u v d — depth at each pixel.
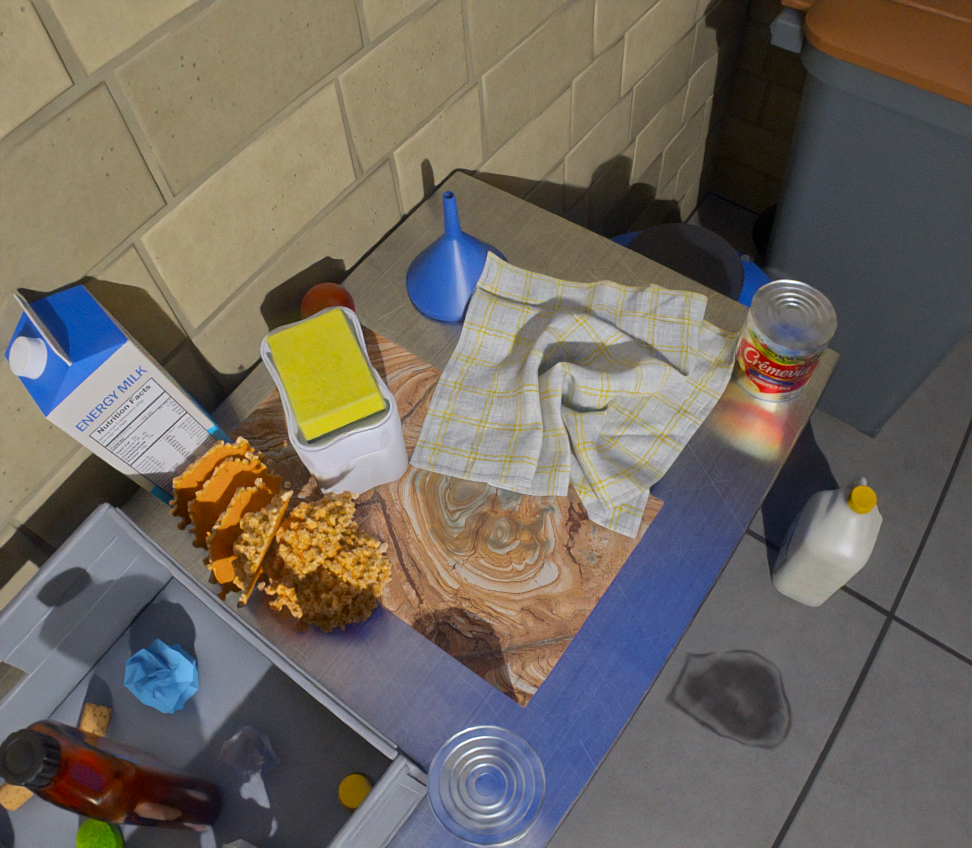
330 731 0.587
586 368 0.686
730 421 0.719
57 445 0.634
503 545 0.671
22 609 0.523
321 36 0.652
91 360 0.515
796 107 1.698
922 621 1.416
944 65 0.912
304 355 0.643
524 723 0.592
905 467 1.594
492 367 0.770
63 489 0.664
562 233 0.861
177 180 0.606
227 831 0.550
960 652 1.376
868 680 1.369
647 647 0.616
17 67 0.446
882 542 1.511
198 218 0.646
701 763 1.325
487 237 0.866
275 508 0.581
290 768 0.573
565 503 0.687
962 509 1.529
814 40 0.991
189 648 0.630
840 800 1.263
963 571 1.459
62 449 0.642
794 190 1.240
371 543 0.638
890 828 1.229
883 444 1.628
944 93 0.921
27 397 0.583
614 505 0.656
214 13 0.548
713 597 1.488
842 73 0.996
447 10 0.775
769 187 1.923
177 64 0.546
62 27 0.459
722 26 1.508
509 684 0.607
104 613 0.608
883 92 0.979
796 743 1.325
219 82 0.588
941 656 1.376
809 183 1.201
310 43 0.646
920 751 1.291
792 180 1.231
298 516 0.610
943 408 1.661
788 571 1.399
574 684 0.605
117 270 0.600
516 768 0.496
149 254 0.624
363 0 0.671
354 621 0.643
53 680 0.590
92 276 0.586
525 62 0.956
